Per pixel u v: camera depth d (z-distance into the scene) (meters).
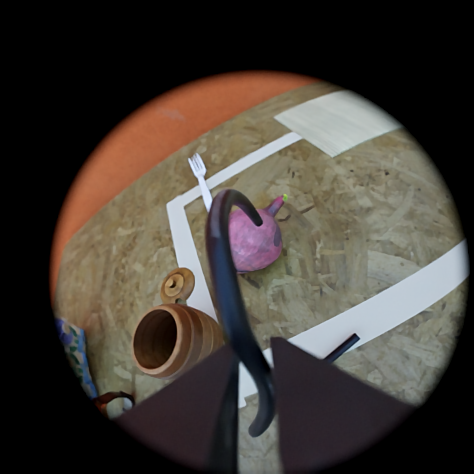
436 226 0.175
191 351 0.145
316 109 0.326
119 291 0.298
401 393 0.134
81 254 0.412
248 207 0.110
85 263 0.384
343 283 0.187
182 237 0.294
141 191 0.418
